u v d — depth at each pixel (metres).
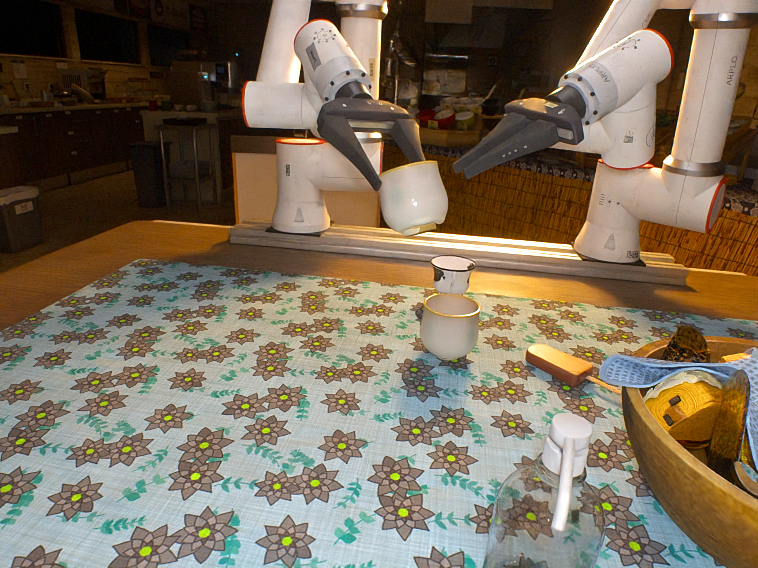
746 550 0.357
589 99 0.628
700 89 0.862
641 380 0.495
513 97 9.902
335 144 0.644
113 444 0.524
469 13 4.704
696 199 0.929
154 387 0.629
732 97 0.855
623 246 1.061
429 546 0.423
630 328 0.857
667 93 5.156
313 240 1.188
